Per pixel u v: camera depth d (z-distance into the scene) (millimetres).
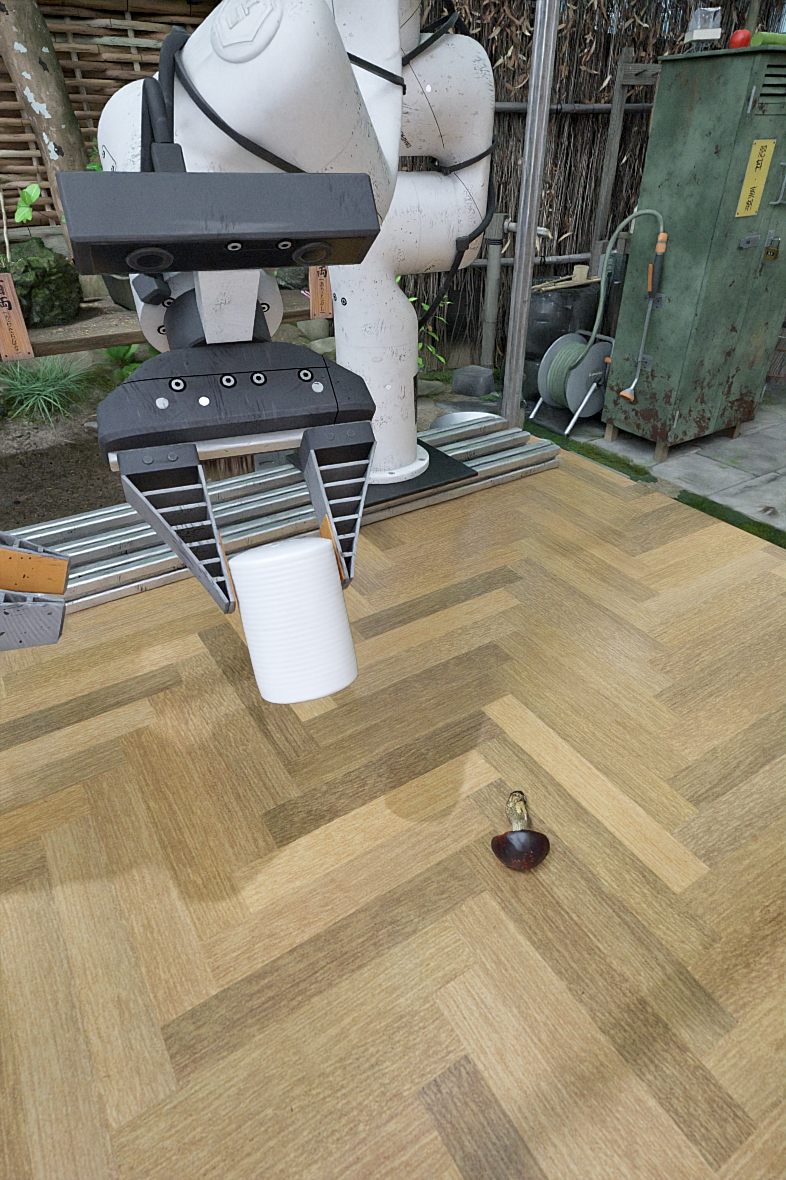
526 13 3331
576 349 3251
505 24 3343
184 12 3142
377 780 496
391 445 819
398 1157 317
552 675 591
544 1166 314
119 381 3172
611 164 3575
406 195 691
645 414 3006
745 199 2503
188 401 330
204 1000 373
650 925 406
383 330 745
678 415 2887
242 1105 334
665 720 546
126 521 782
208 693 574
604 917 410
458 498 875
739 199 2487
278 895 423
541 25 812
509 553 761
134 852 449
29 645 267
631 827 463
